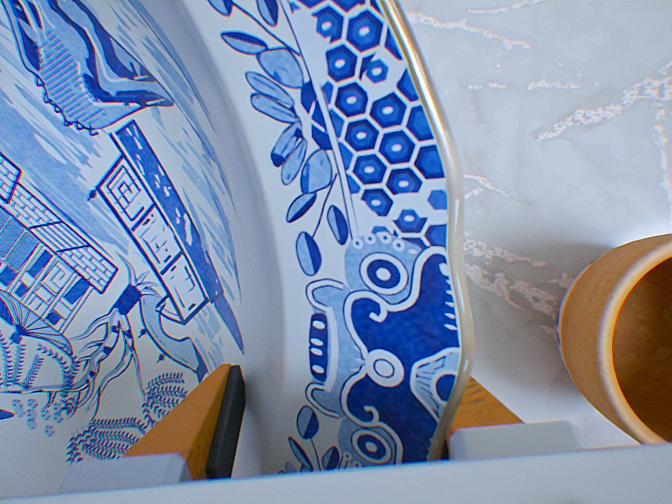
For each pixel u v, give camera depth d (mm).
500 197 287
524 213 286
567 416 282
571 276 283
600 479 51
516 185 287
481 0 290
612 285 202
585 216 283
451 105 291
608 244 281
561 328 244
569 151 284
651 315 271
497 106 288
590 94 284
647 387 266
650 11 281
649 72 281
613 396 199
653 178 280
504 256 287
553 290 284
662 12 281
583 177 283
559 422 75
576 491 50
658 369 270
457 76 291
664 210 279
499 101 288
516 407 285
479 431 75
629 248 220
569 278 283
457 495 51
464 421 83
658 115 280
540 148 286
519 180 287
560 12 286
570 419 282
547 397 283
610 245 281
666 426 232
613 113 282
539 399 283
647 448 53
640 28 282
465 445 73
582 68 284
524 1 288
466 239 289
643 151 280
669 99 279
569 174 284
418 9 294
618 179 281
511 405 285
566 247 283
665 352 270
